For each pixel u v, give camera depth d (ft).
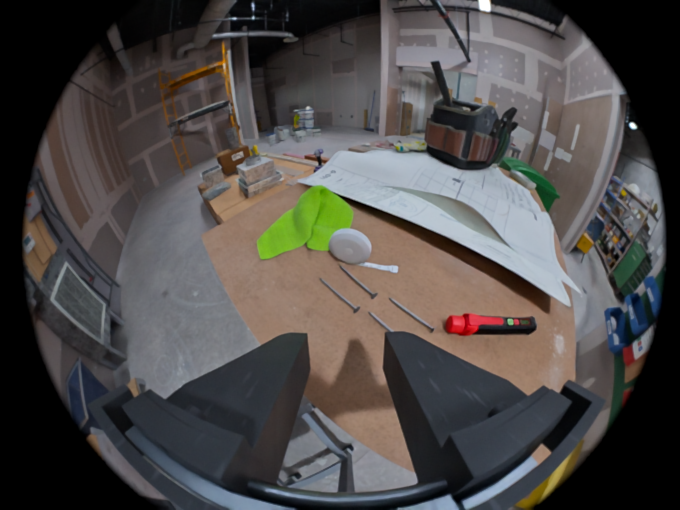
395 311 0.638
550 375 0.292
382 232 0.964
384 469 1.254
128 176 7.409
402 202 1.141
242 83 14.158
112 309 2.242
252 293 0.696
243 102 16.306
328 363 0.508
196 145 12.976
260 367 0.181
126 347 1.945
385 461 1.367
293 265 0.808
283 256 0.849
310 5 6.688
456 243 0.895
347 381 0.464
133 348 2.029
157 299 3.241
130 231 5.962
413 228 0.988
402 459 0.258
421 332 0.570
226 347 2.715
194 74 6.954
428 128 1.820
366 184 1.326
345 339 0.568
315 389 0.444
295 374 0.201
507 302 0.604
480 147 1.480
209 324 3.013
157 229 5.751
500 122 1.236
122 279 3.515
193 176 10.892
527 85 5.113
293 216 1.052
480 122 1.369
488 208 1.007
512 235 0.862
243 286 0.720
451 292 0.679
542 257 0.667
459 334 0.531
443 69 9.119
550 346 0.385
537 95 4.990
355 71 14.975
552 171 6.265
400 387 0.180
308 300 0.680
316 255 0.851
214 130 13.551
